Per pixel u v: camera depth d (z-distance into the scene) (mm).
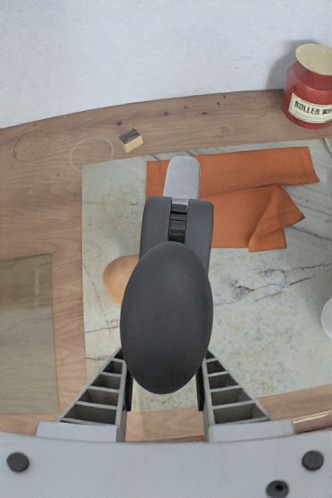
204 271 132
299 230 589
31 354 543
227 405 127
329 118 645
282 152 641
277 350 519
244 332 534
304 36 594
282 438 92
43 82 646
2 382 527
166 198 201
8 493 74
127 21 550
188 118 698
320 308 537
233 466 85
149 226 193
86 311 563
